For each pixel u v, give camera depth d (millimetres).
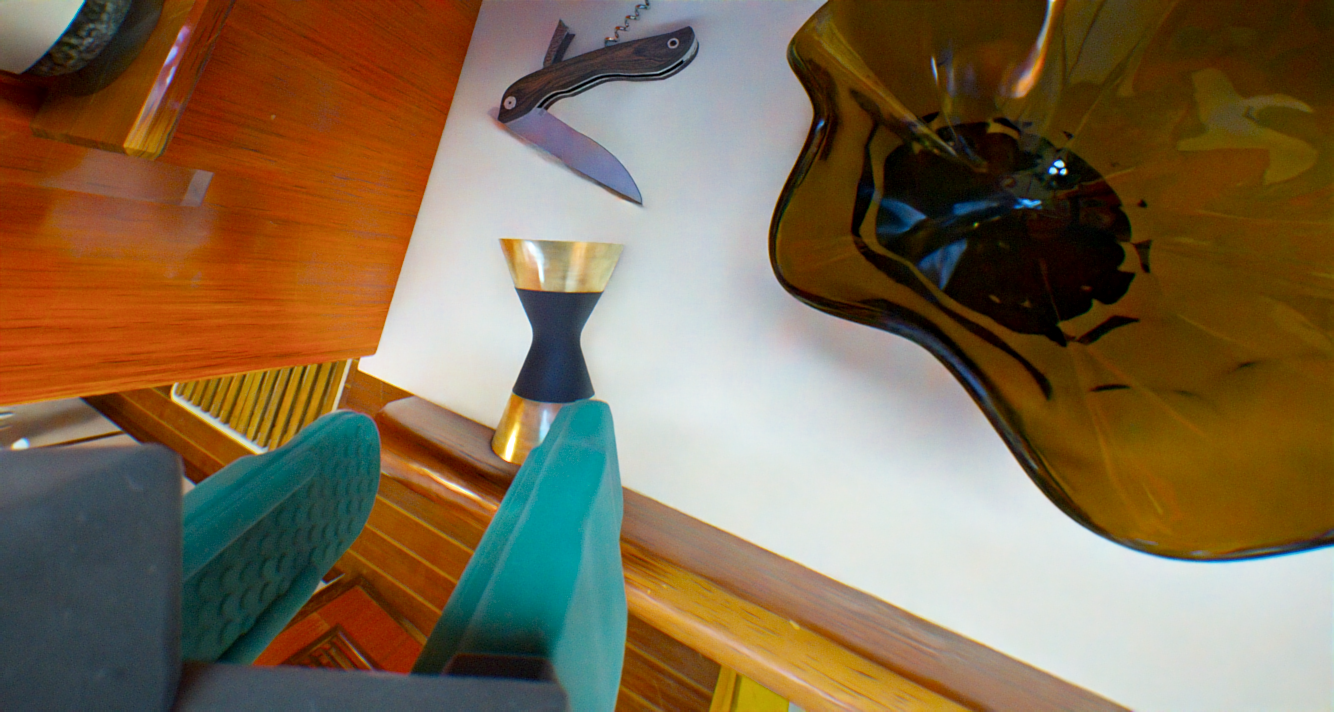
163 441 1507
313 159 231
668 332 217
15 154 103
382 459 208
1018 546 155
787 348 197
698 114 247
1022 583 152
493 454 208
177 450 1472
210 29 134
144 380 177
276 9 211
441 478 195
